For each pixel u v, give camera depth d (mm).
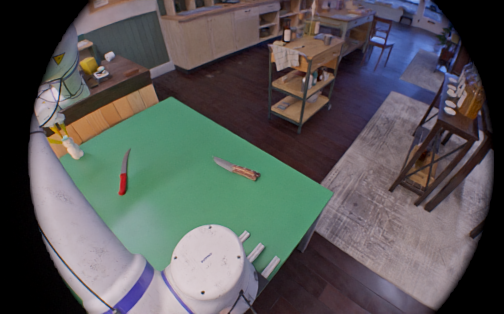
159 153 1050
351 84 3072
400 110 2582
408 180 1581
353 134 2243
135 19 2656
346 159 1976
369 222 1517
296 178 929
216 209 823
